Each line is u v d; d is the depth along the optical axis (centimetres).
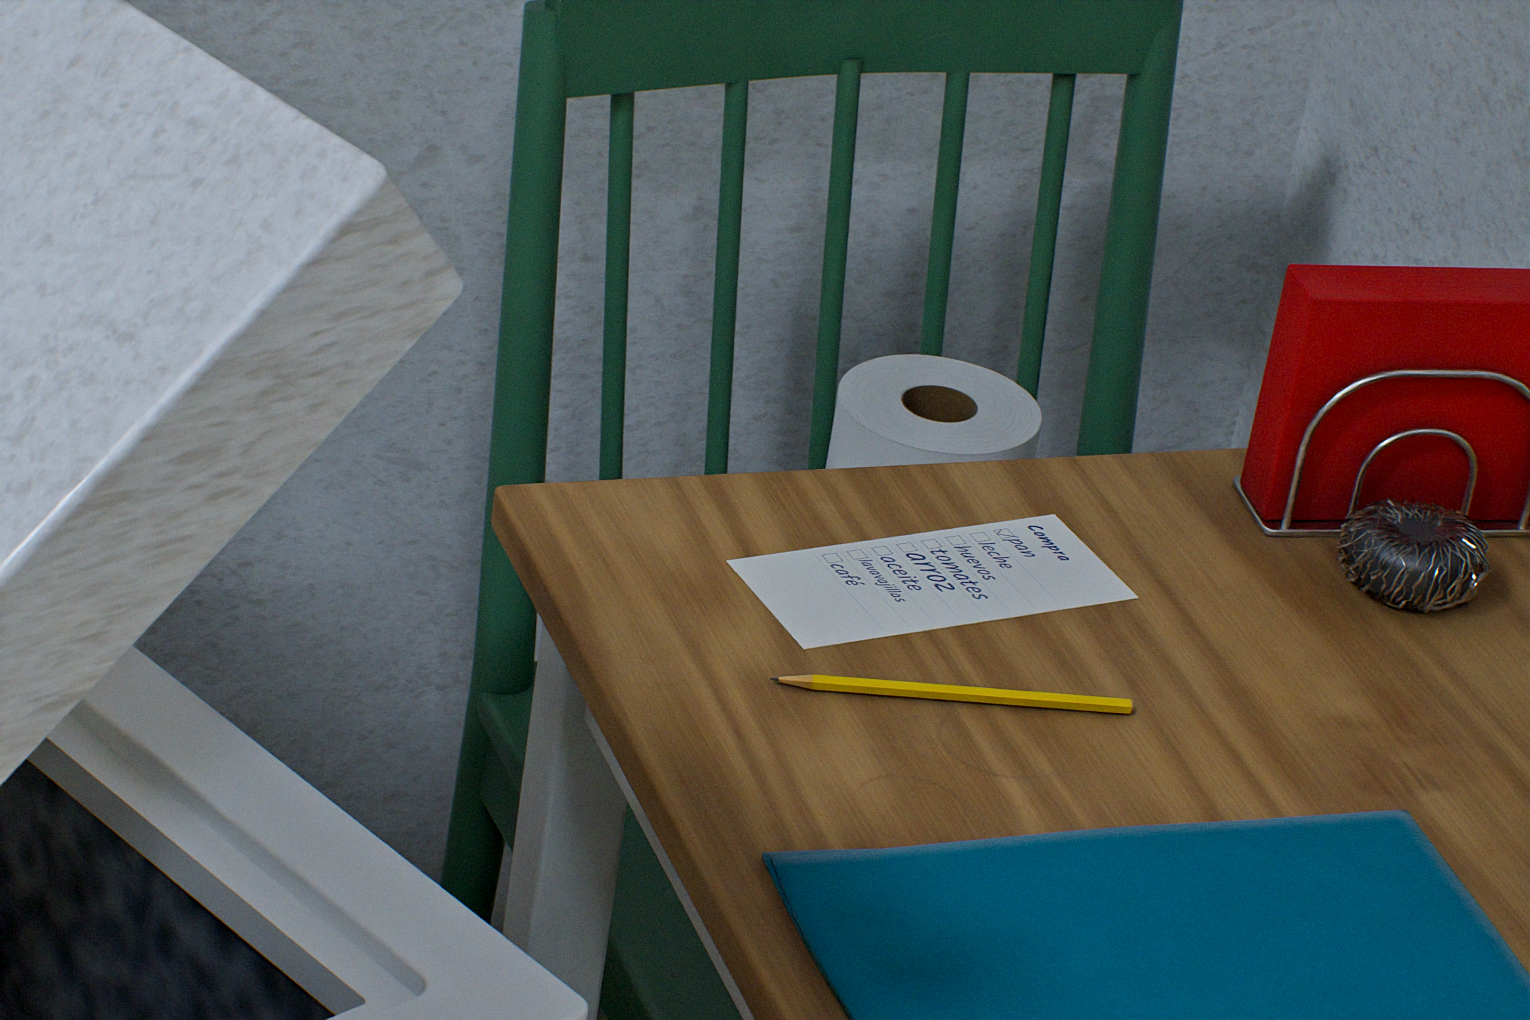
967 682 193.2
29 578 131.2
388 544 263.8
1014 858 179.9
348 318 135.7
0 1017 184.8
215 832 170.9
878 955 172.5
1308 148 269.0
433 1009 160.7
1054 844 181.3
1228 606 202.4
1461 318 205.7
